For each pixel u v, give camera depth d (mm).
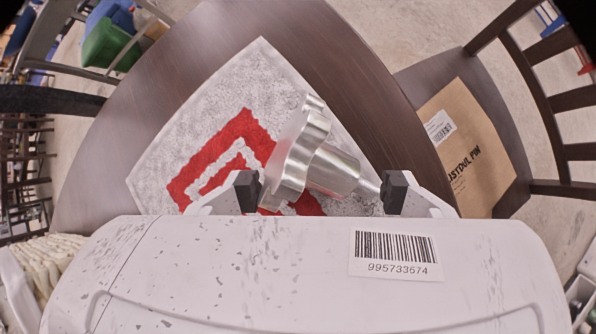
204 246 62
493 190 342
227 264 57
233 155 139
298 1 110
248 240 63
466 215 369
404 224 62
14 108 268
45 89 414
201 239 65
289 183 82
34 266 94
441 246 54
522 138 601
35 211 1201
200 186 148
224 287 52
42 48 256
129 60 842
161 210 159
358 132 125
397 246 55
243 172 111
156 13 613
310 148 84
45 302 89
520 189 325
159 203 159
